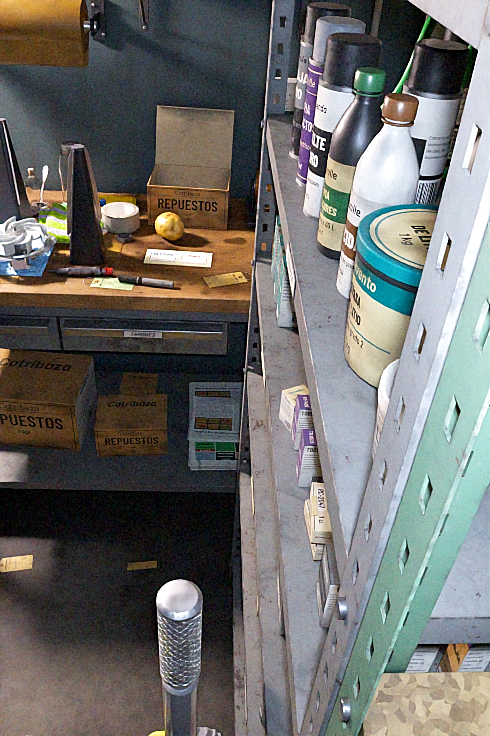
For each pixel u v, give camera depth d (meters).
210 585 1.922
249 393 1.356
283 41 1.038
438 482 0.240
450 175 0.236
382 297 0.480
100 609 1.837
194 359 2.381
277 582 0.997
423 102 0.692
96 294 1.512
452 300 0.232
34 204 1.851
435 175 0.743
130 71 1.759
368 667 0.330
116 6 1.658
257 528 1.083
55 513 2.095
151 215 1.792
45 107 1.810
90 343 1.622
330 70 0.683
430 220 0.521
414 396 0.271
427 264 0.259
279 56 1.052
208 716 1.622
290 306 1.052
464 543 0.414
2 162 1.620
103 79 1.769
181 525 2.089
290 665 0.633
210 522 2.106
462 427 0.219
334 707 0.408
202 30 1.701
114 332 1.563
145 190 1.973
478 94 0.212
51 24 1.541
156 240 1.740
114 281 1.560
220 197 1.754
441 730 0.350
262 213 1.224
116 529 2.060
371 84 0.599
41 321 1.565
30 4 1.533
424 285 0.262
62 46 1.578
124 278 1.548
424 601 0.332
